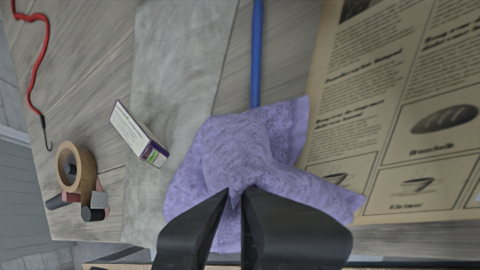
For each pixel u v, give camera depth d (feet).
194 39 0.643
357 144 0.499
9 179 4.149
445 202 0.445
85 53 0.945
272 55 0.545
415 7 0.394
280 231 0.171
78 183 1.094
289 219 0.184
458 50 0.381
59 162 1.170
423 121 0.429
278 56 0.538
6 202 4.167
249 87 0.585
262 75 0.571
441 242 0.466
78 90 1.051
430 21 0.389
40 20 1.064
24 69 1.299
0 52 3.993
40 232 5.016
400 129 0.451
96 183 1.196
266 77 0.567
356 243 0.559
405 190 0.474
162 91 0.763
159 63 0.737
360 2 0.432
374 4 0.422
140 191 0.994
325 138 0.531
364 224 0.536
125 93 0.876
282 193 0.329
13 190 4.256
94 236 1.408
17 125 4.501
